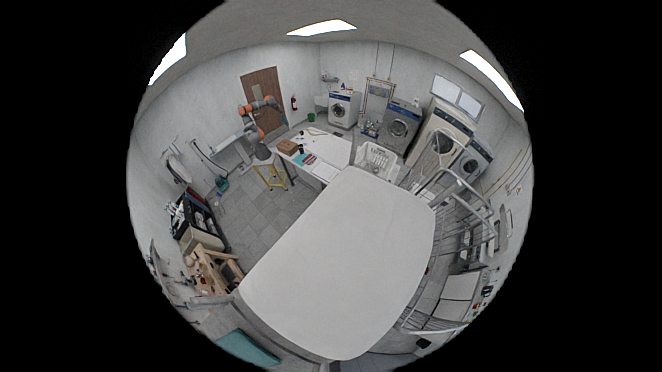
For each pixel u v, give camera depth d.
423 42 0.717
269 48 1.515
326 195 0.308
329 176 1.317
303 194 2.215
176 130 0.884
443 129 1.489
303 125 3.784
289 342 0.099
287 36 1.287
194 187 1.667
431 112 1.578
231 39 0.524
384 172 1.347
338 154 1.534
